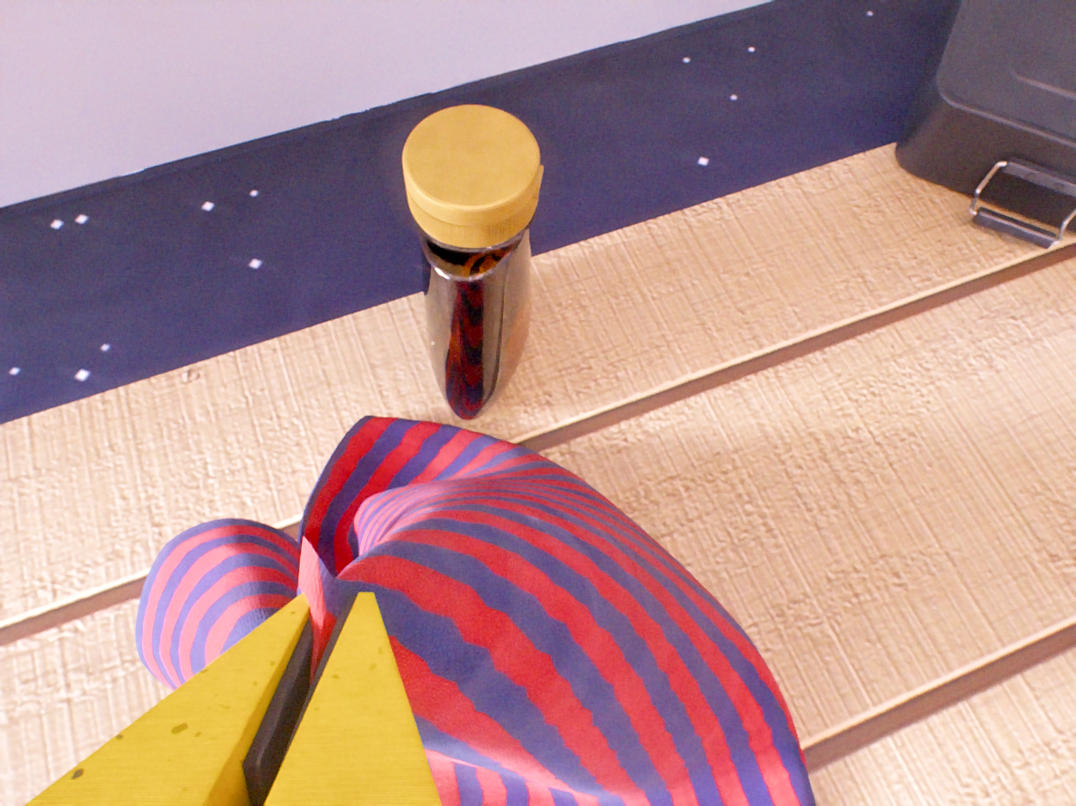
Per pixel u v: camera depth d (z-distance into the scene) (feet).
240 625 0.481
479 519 0.591
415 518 0.580
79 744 0.986
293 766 0.287
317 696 0.323
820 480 1.164
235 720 0.310
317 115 1.423
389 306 1.272
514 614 0.532
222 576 0.575
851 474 1.170
